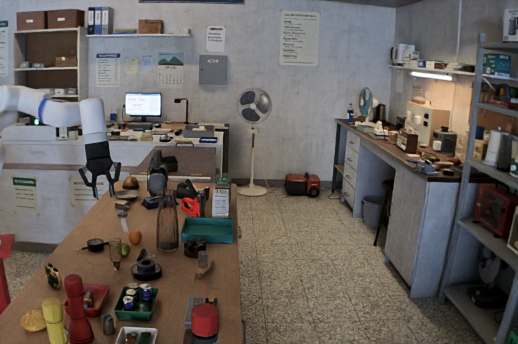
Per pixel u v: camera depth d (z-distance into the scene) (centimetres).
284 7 490.2
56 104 122.3
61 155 311.3
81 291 93.1
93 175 127.3
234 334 104.7
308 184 507.1
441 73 340.3
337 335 248.5
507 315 175.4
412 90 452.0
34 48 486.2
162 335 102.3
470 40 326.5
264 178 543.1
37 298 112.6
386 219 445.1
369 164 433.8
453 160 300.1
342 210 468.3
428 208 273.6
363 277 320.8
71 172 315.1
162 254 146.6
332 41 502.8
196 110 517.6
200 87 510.7
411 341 241.0
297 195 514.3
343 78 514.9
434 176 267.7
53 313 80.8
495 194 239.2
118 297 117.8
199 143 315.0
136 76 503.5
